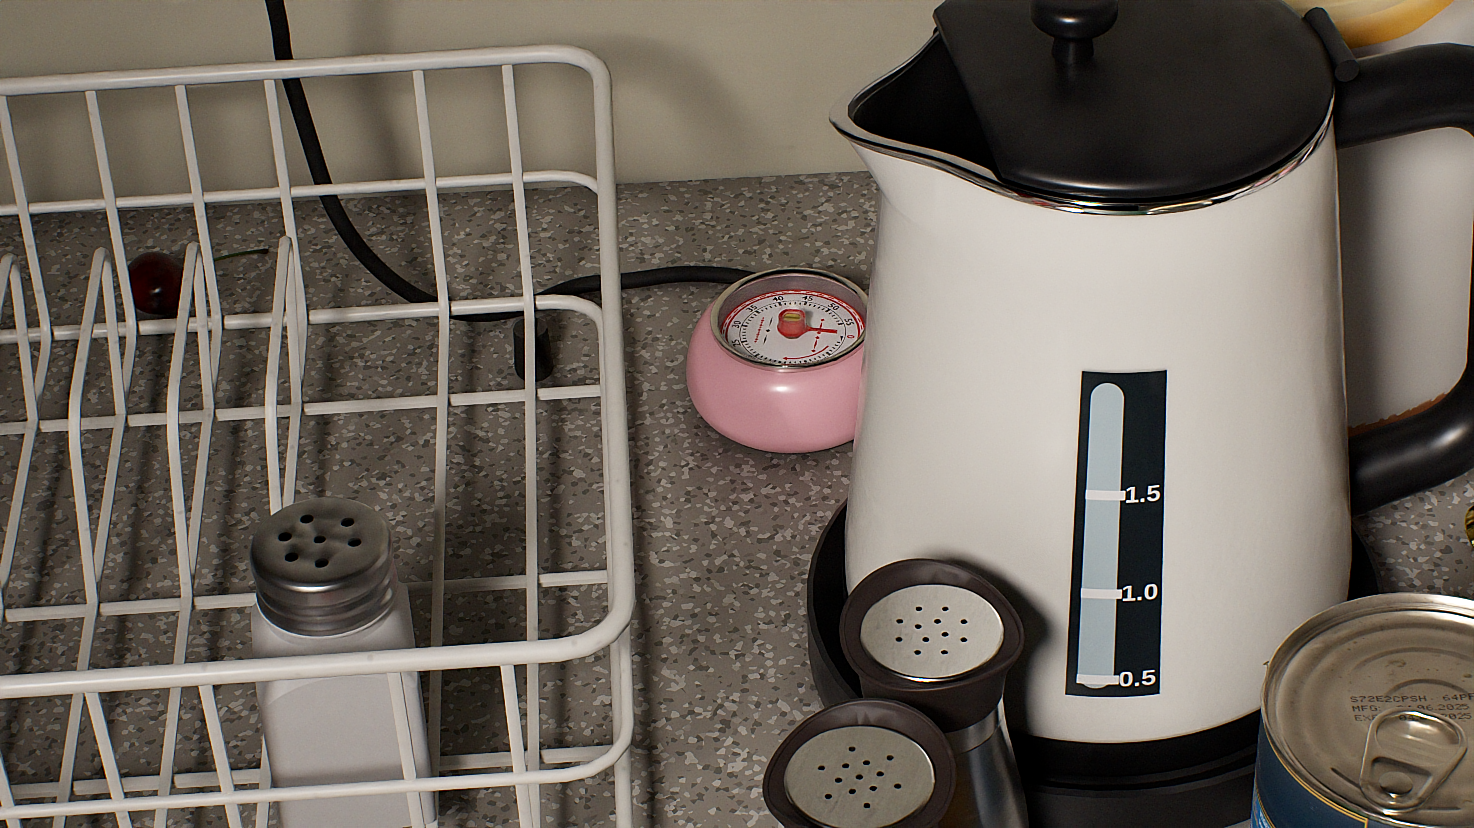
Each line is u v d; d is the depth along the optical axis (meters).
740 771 0.977
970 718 0.865
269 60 1.187
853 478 0.964
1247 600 0.917
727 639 1.023
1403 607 0.855
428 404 1.092
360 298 1.173
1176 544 0.897
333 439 1.110
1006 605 0.877
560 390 1.093
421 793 0.922
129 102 1.196
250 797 0.872
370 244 1.200
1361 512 0.988
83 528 0.994
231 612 1.042
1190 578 0.904
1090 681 0.921
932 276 0.879
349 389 1.132
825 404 1.076
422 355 1.145
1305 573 0.930
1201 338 0.862
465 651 0.840
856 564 0.969
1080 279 0.851
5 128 1.076
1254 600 0.919
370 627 0.890
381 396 1.128
